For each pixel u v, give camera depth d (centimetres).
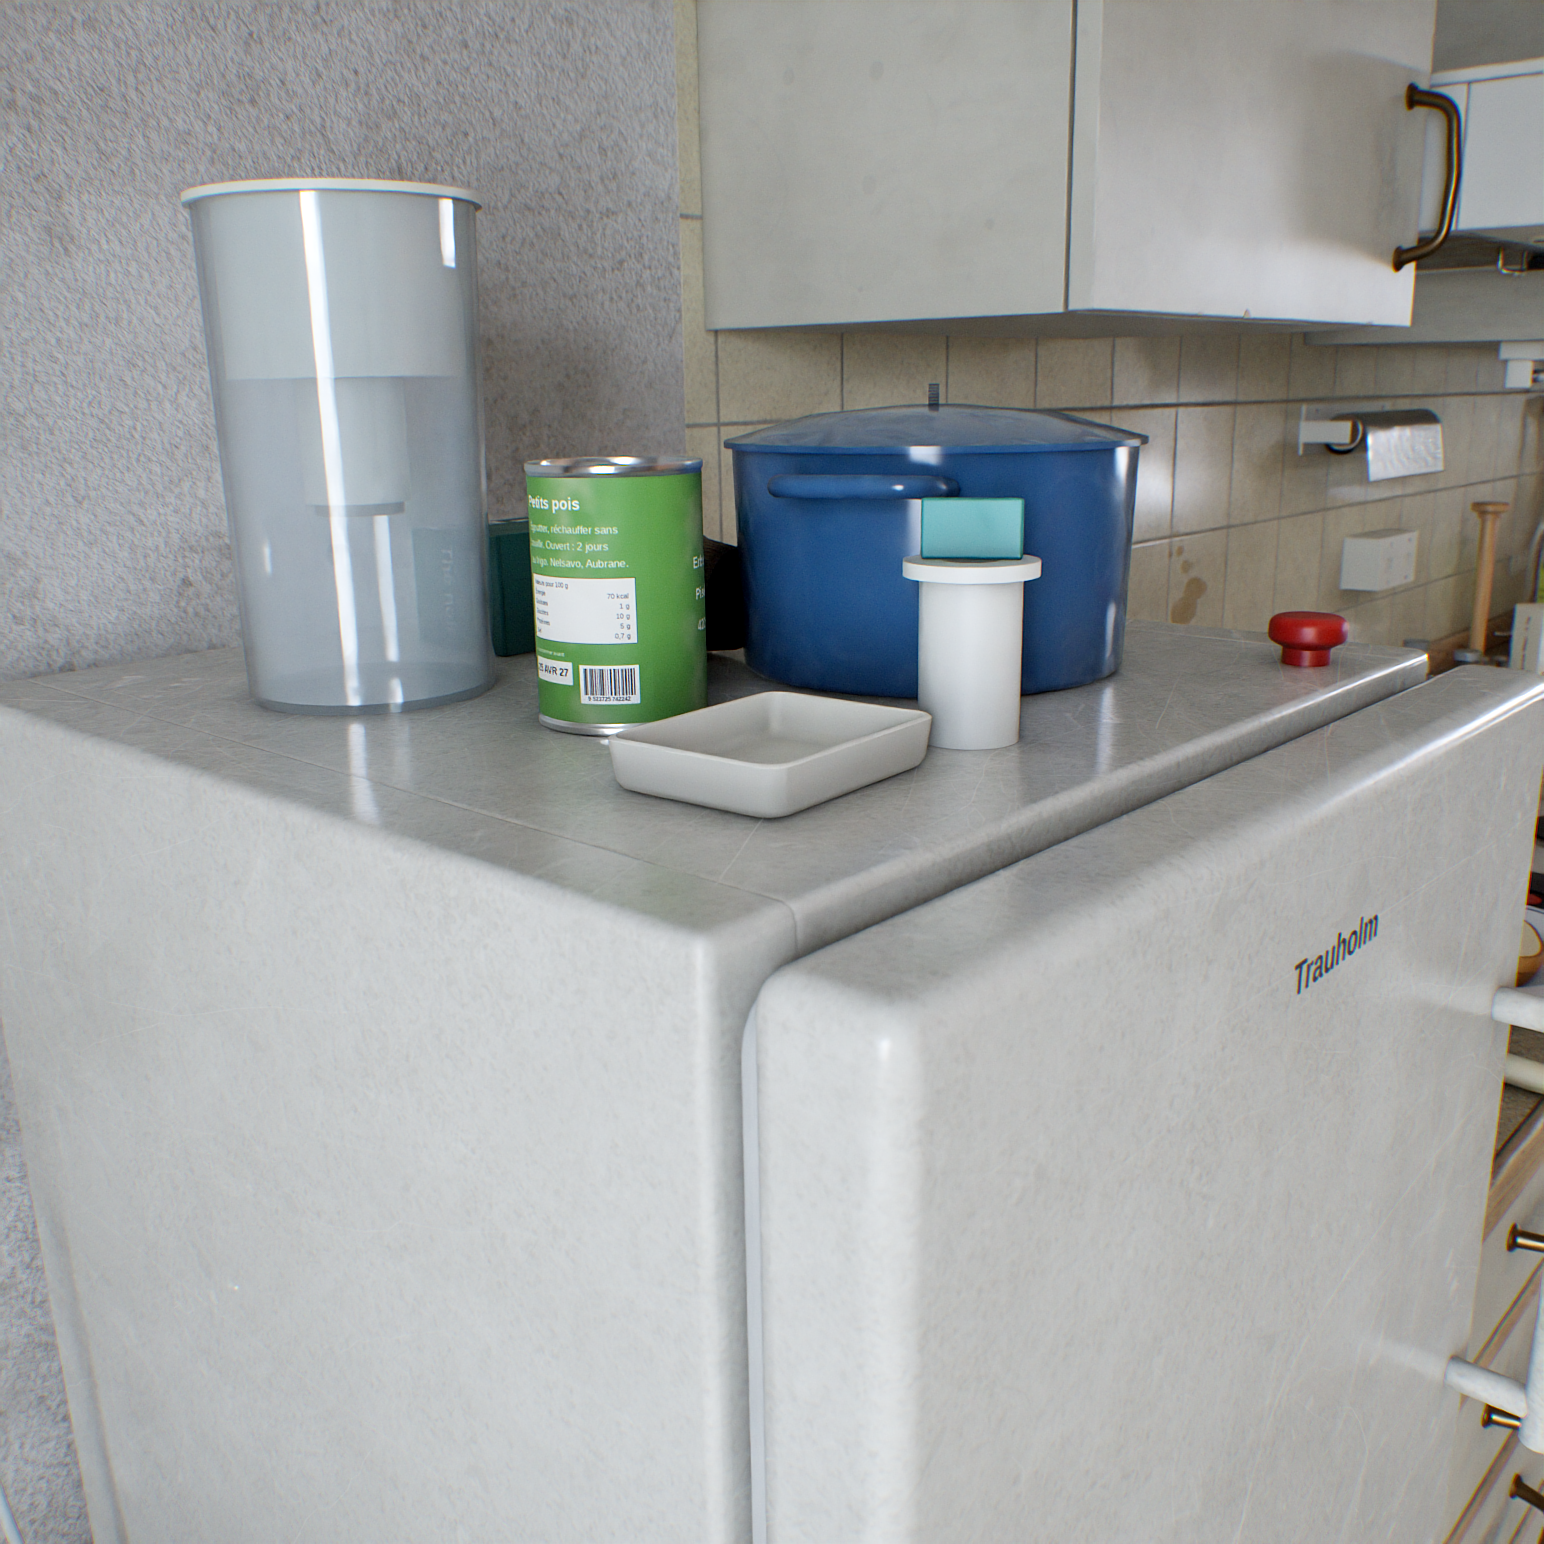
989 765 55.4
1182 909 44.8
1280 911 50.7
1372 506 216.0
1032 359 143.8
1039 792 51.7
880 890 43.9
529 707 66.7
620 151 102.1
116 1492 81.2
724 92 104.6
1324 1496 66.6
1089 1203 43.4
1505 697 68.6
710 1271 41.2
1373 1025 60.4
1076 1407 45.1
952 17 91.2
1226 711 63.7
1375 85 114.6
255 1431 65.6
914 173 95.4
